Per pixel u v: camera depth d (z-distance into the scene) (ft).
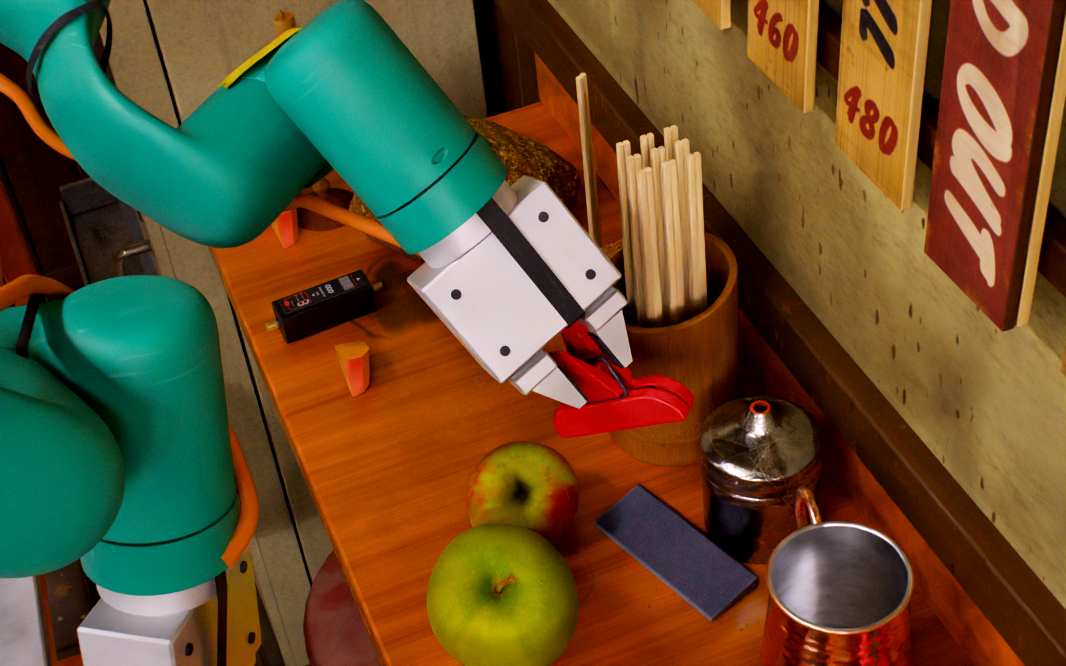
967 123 2.483
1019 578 3.011
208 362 2.371
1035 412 2.826
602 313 3.154
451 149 2.966
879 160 2.840
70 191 6.767
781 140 3.474
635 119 4.231
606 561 3.564
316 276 4.401
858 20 2.763
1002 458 2.993
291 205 3.197
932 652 3.305
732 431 3.403
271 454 6.056
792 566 3.173
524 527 3.472
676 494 3.690
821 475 3.692
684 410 3.224
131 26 4.845
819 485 3.485
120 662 2.491
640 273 3.542
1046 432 2.812
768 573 3.050
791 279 3.666
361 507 3.753
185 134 2.946
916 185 2.970
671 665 3.342
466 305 3.060
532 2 4.721
